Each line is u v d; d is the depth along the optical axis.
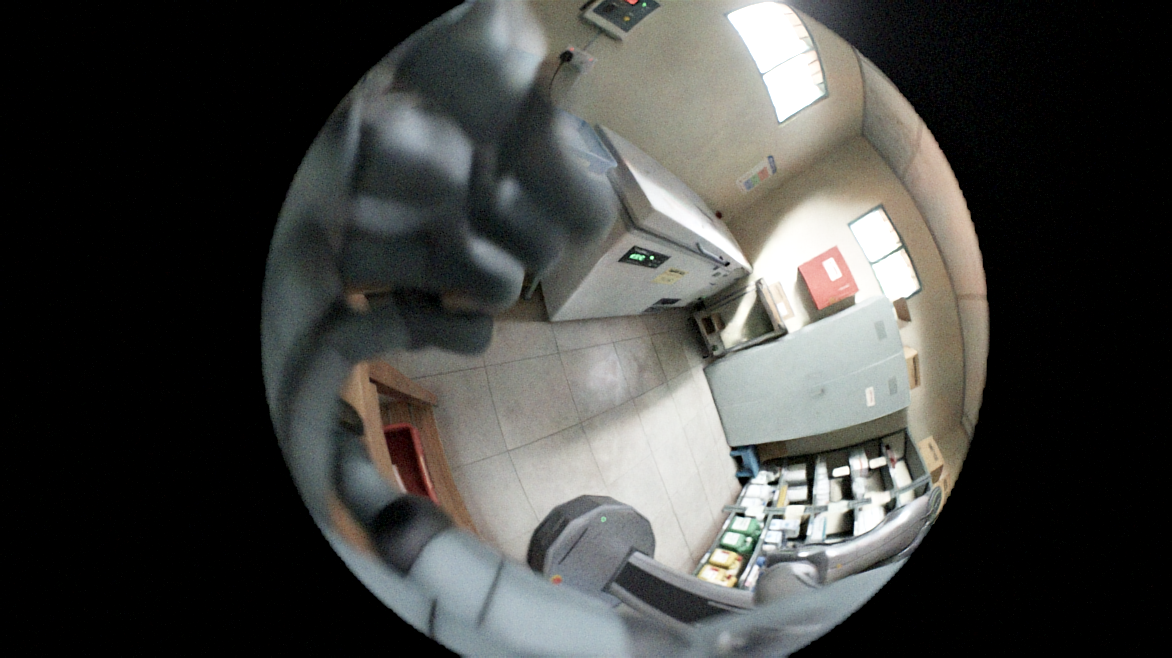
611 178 0.629
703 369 1.991
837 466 1.237
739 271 1.586
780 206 1.548
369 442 0.089
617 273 0.843
